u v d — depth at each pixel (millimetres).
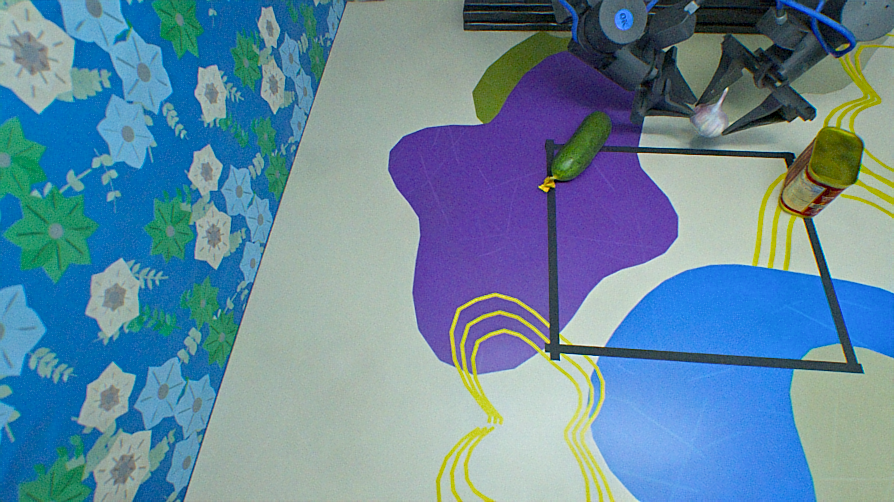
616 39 546
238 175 607
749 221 663
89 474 401
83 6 372
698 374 565
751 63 644
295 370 597
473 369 584
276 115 698
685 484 510
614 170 719
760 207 673
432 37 896
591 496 510
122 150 420
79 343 386
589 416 550
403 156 757
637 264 641
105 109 399
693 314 602
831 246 637
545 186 697
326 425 562
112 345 420
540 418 552
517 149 750
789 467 511
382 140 776
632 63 614
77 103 372
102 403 412
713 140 737
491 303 625
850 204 667
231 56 577
